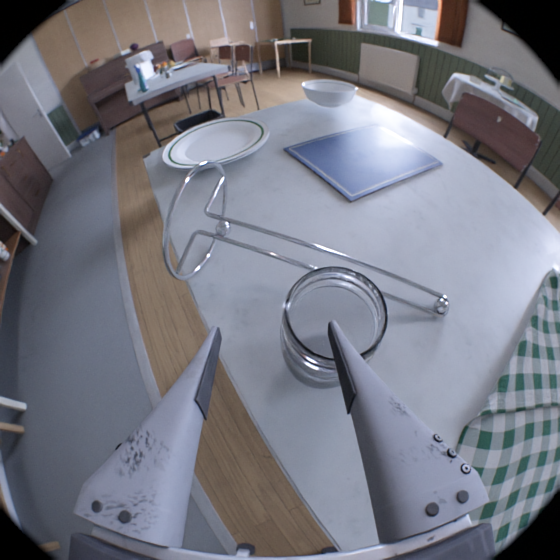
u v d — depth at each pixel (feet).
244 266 1.070
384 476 0.182
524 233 1.016
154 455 0.207
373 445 0.219
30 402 2.994
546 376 0.603
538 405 0.555
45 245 5.361
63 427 2.786
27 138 7.143
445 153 1.471
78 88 7.649
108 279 4.284
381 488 0.177
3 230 4.607
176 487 0.189
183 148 1.667
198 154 1.595
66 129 8.845
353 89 1.727
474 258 0.969
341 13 6.773
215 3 7.395
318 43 9.662
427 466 0.173
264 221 1.200
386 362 0.796
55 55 5.322
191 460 0.241
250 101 8.569
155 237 4.699
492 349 0.741
